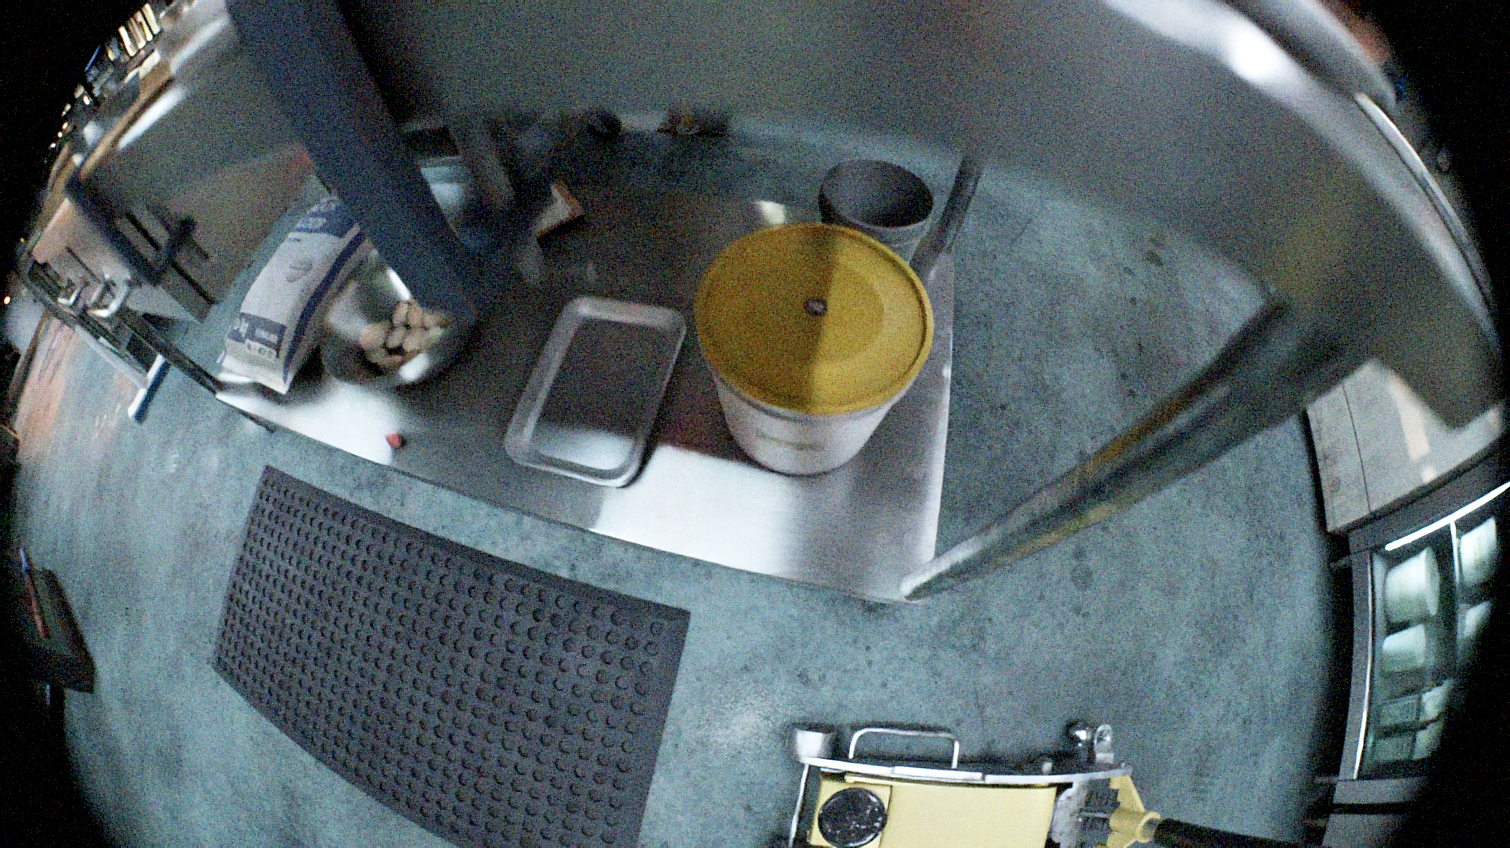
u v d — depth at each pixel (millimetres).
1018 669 765
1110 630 779
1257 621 749
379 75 67
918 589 550
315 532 851
